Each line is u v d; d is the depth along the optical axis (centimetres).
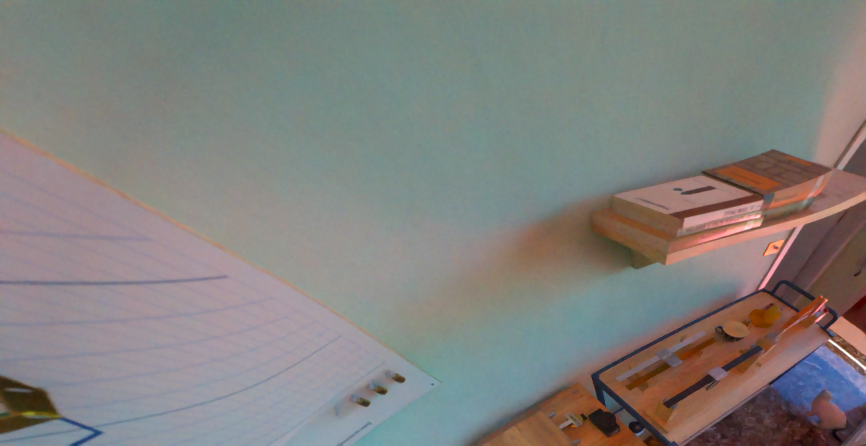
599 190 33.8
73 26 16.2
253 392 28.4
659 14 24.7
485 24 20.0
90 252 18.9
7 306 19.8
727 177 35.7
